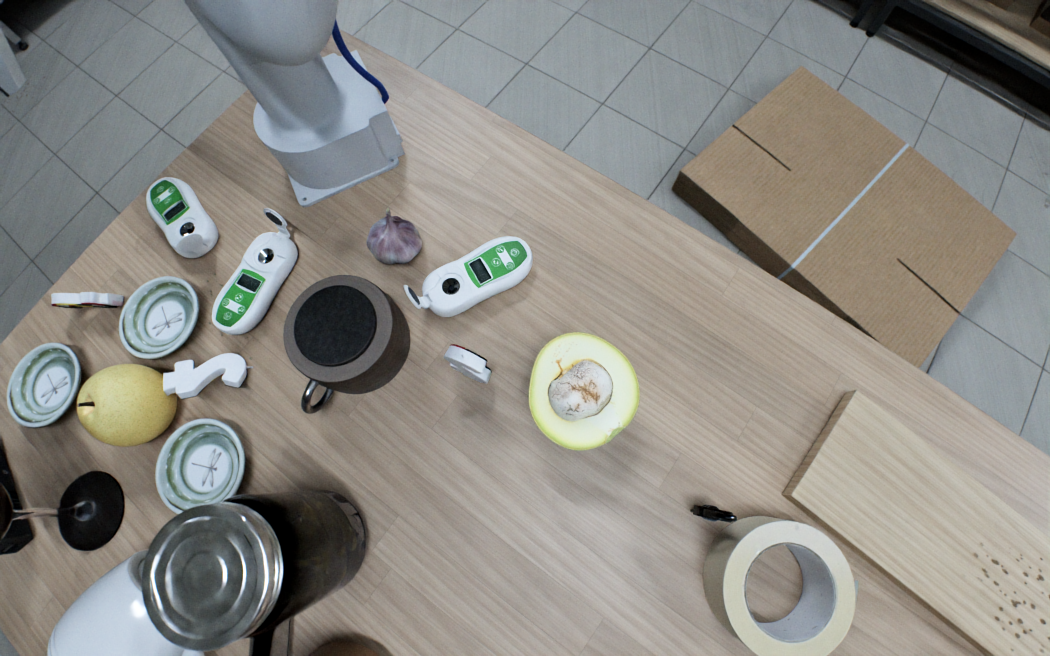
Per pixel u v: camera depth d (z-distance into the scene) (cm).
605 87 165.5
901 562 40.0
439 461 46.0
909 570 39.8
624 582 42.3
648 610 41.5
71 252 153.2
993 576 39.2
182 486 44.9
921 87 163.0
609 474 45.2
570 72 168.0
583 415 40.9
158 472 44.2
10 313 147.2
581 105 163.3
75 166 164.4
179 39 181.9
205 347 50.3
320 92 46.0
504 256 50.0
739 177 141.1
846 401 45.1
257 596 27.1
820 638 35.9
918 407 45.9
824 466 42.8
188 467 45.6
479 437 46.6
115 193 159.7
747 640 36.1
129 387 42.1
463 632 41.4
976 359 132.3
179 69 176.4
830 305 130.1
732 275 50.8
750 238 137.7
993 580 39.1
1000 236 133.0
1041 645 37.1
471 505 44.7
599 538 43.5
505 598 42.2
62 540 44.5
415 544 43.8
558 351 43.8
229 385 47.4
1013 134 156.1
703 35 172.0
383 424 47.3
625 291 50.7
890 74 164.9
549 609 41.8
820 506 41.8
